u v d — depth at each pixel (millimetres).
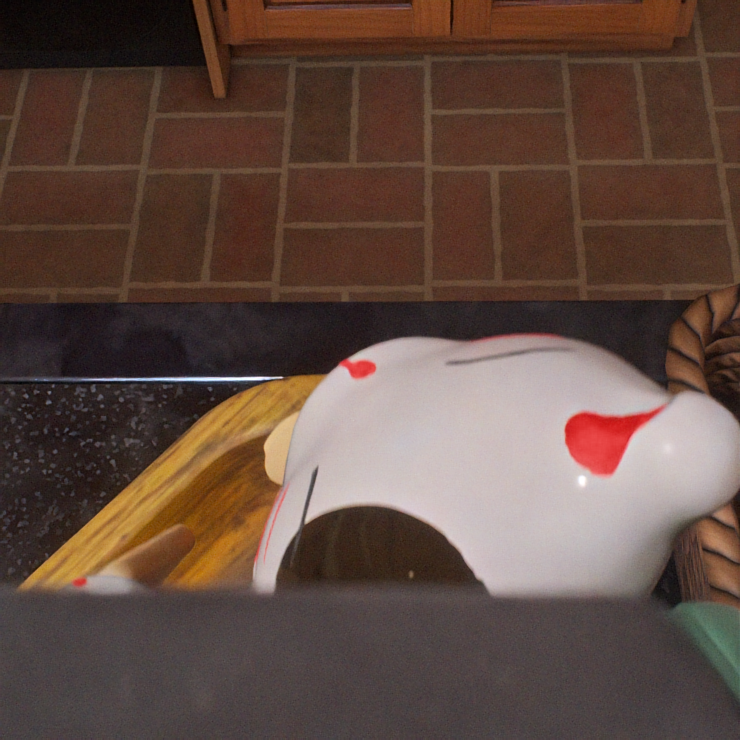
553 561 121
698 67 1928
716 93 1897
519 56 1957
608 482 120
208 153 1879
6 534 552
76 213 1828
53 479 565
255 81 1954
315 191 1830
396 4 1758
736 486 116
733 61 1931
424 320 602
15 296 1753
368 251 1767
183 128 1908
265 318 607
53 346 604
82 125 1921
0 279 1770
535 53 1959
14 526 554
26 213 1832
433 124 1890
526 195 1808
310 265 1758
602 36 1823
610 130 1867
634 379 135
